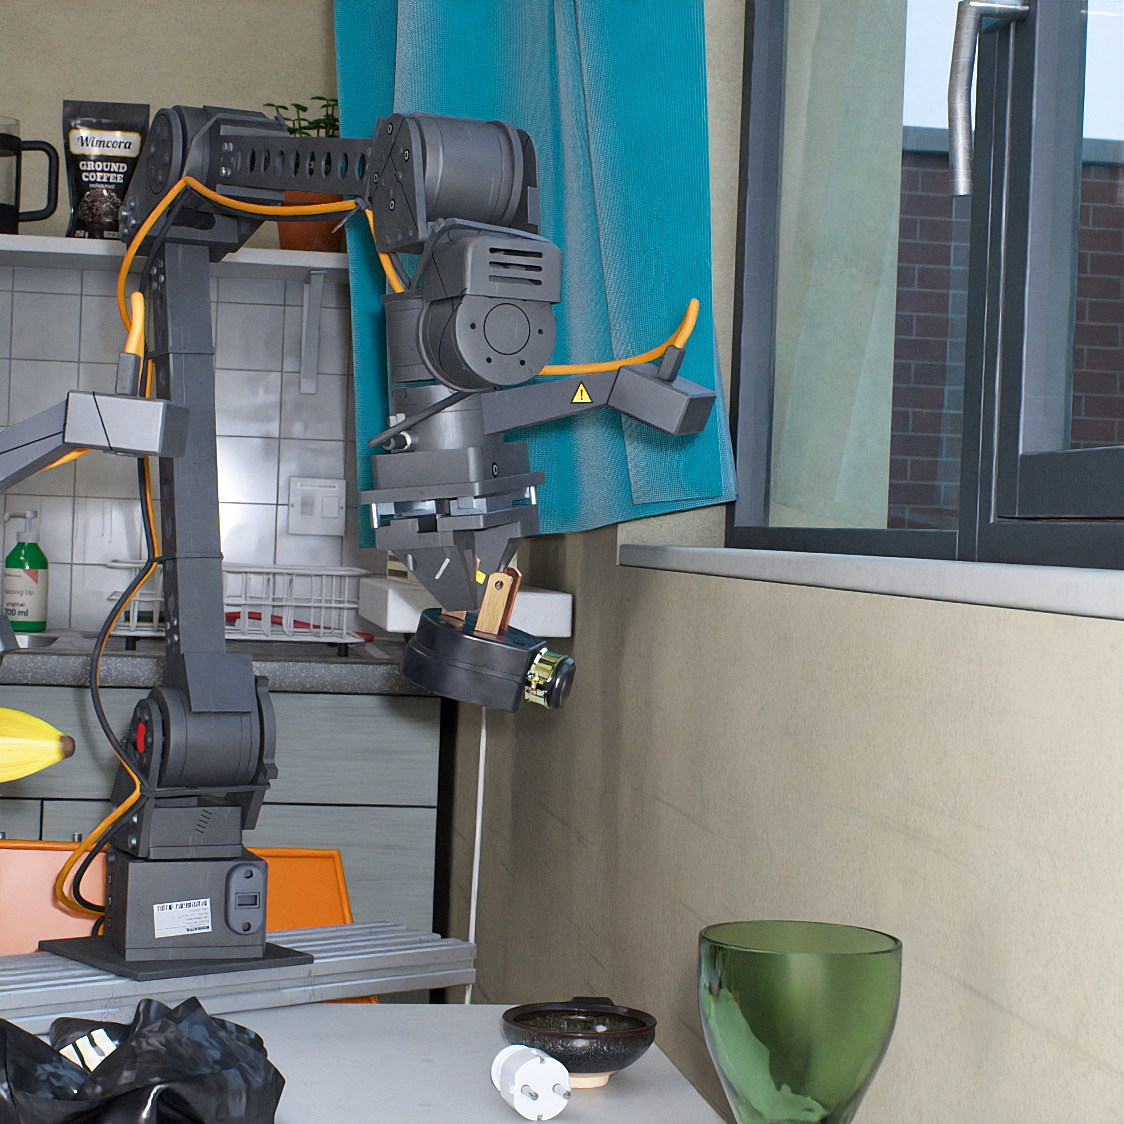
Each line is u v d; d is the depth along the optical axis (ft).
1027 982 3.283
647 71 5.765
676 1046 5.538
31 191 11.720
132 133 11.453
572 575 7.275
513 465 4.268
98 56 11.759
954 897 3.603
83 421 3.238
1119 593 3.018
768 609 4.817
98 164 11.402
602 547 6.767
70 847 6.598
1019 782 3.343
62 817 9.920
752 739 4.911
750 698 4.941
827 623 4.371
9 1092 4.205
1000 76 4.434
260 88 11.883
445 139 4.163
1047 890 3.220
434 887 10.819
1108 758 3.026
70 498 11.742
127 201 5.516
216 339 11.839
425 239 4.099
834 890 4.260
